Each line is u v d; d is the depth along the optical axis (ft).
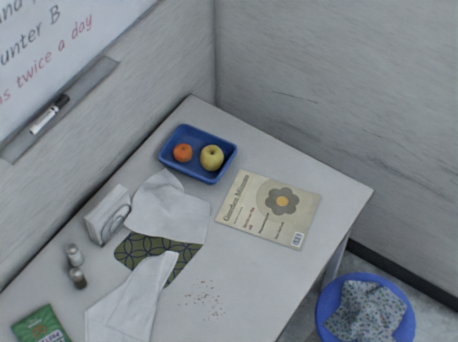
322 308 7.057
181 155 6.864
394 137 6.985
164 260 6.250
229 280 6.212
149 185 6.797
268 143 7.150
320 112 7.401
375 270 8.984
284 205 6.679
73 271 5.931
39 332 5.771
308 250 6.404
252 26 7.047
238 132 7.232
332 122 7.403
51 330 5.783
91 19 5.357
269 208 6.656
